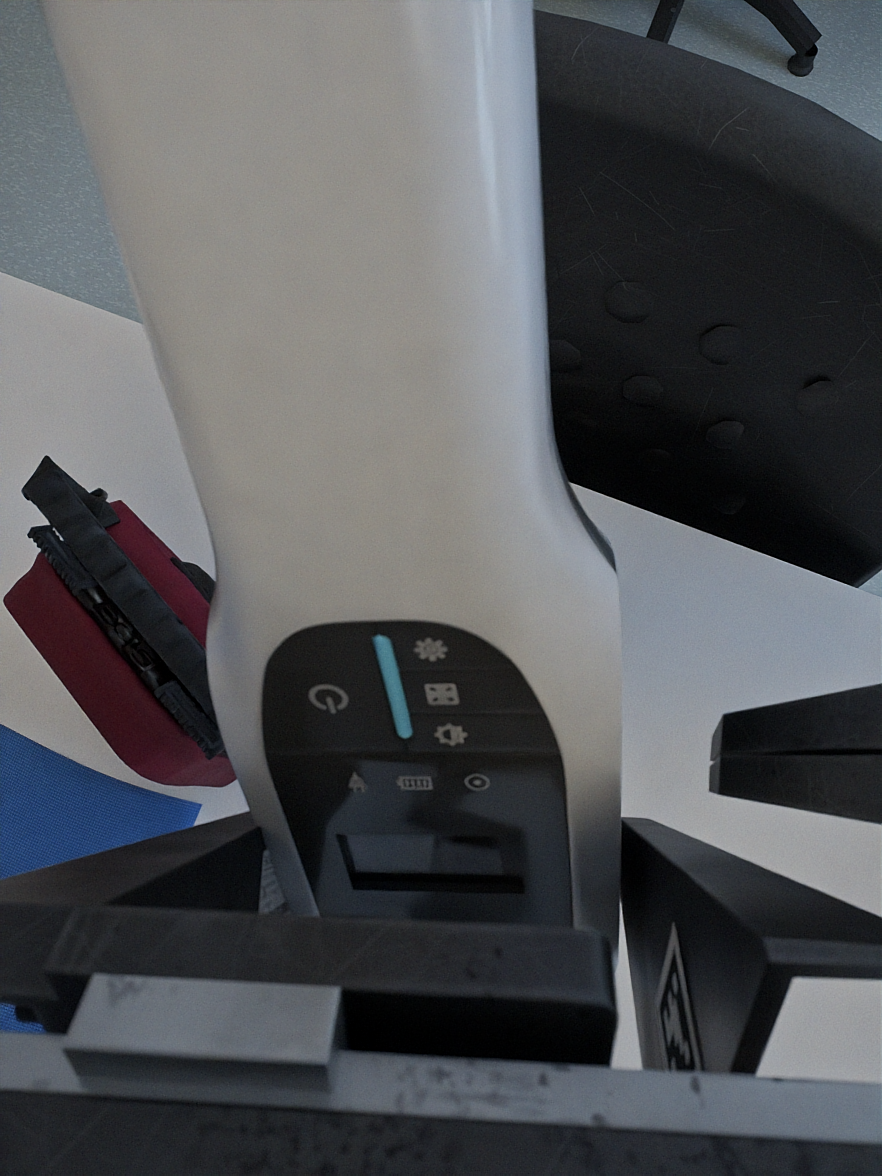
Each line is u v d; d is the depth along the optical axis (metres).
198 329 0.085
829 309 0.328
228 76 0.071
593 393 0.433
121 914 0.079
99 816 0.378
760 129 0.303
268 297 0.082
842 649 0.405
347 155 0.074
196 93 0.072
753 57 1.637
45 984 0.078
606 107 0.309
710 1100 0.069
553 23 0.314
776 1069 0.356
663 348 0.385
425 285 0.080
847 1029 0.360
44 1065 0.073
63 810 0.378
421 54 0.069
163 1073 0.070
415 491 0.093
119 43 0.070
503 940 0.076
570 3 1.665
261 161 0.075
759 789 0.131
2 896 0.089
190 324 0.084
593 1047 0.076
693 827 0.382
